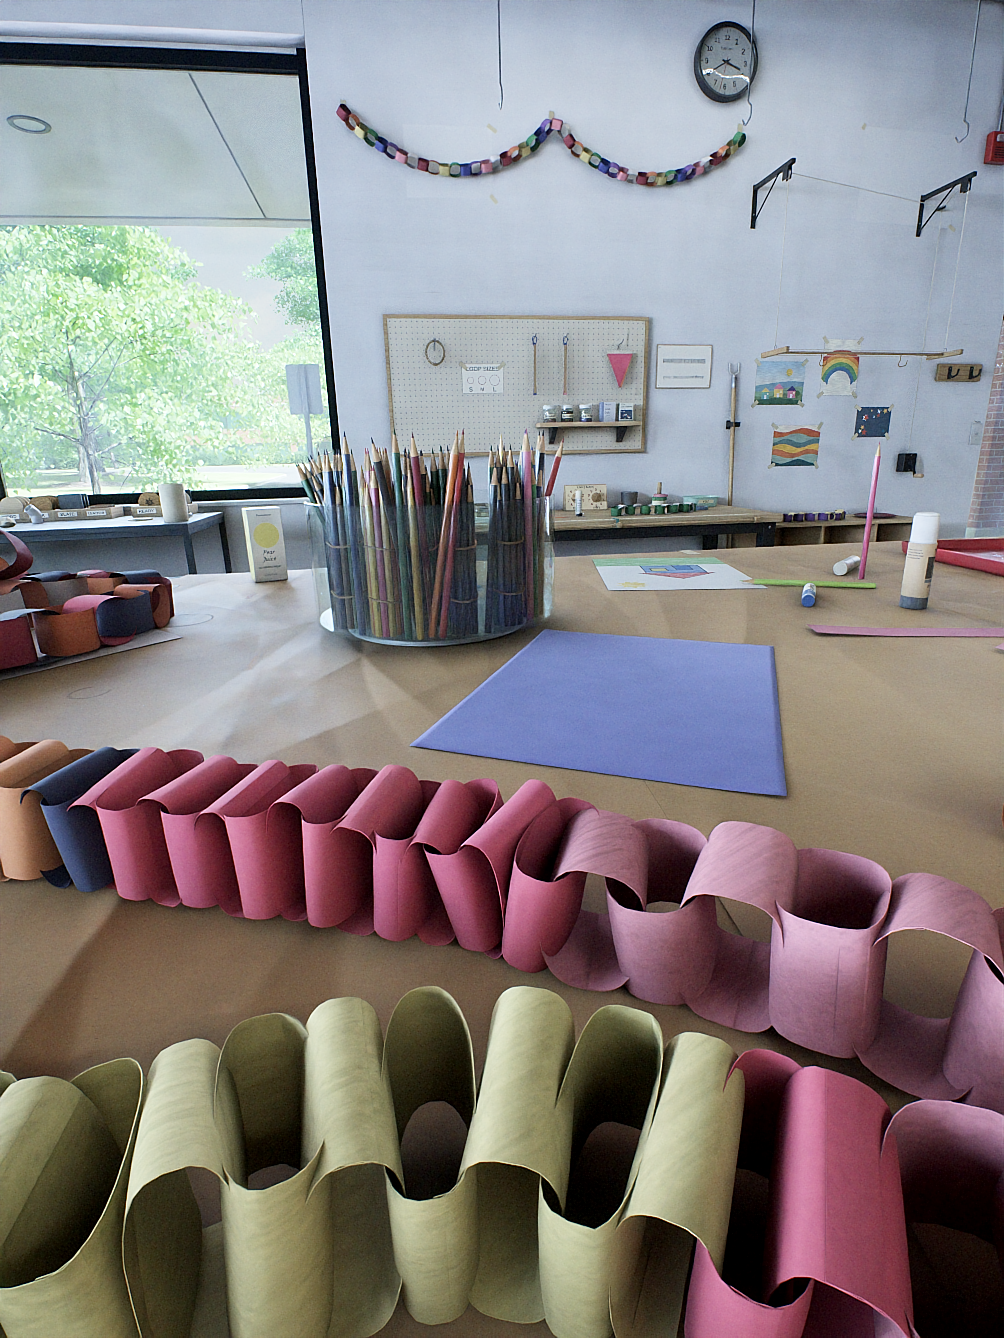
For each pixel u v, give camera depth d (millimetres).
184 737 449
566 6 2797
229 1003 226
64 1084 140
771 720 452
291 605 850
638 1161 129
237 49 2732
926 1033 204
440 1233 127
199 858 262
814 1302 141
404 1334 138
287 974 239
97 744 440
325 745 431
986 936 177
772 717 457
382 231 2939
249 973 240
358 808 251
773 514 2956
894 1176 125
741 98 3016
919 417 3635
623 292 3186
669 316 3255
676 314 3257
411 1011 169
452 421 3209
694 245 3175
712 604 799
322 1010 160
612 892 237
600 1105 175
